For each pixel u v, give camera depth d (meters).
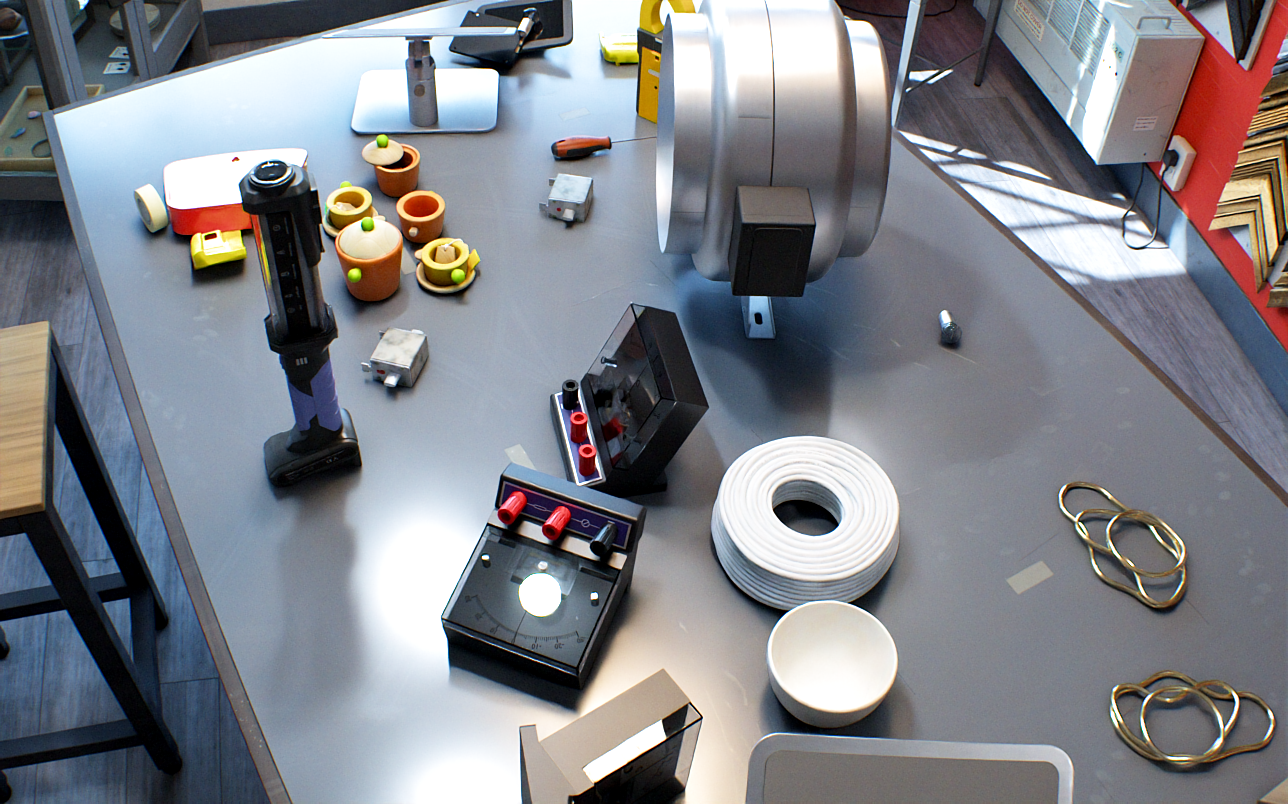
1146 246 2.893
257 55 1.699
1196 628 1.104
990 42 3.239
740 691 1.042
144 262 1.380
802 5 1.172
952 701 1.043
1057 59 2.943
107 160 1.514
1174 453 1.260
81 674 1.931
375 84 1.645
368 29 1.625
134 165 1.509
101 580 1.907
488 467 1.199
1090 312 1.409
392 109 1.604
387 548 1.125
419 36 1.471
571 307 1.363
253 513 1.142
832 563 1.074
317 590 1.087
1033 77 3.083
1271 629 1.105
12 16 2.322
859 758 0.847
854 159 1.145
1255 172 2.483
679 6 1.486
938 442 1.254
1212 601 1.127
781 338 1.348
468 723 1.006
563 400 1.218
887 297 1.405
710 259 1.212
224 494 1.155
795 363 1.322
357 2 3.312
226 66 1.677
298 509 1.149
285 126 1.578
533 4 1.722
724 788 0.978
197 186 1.423
